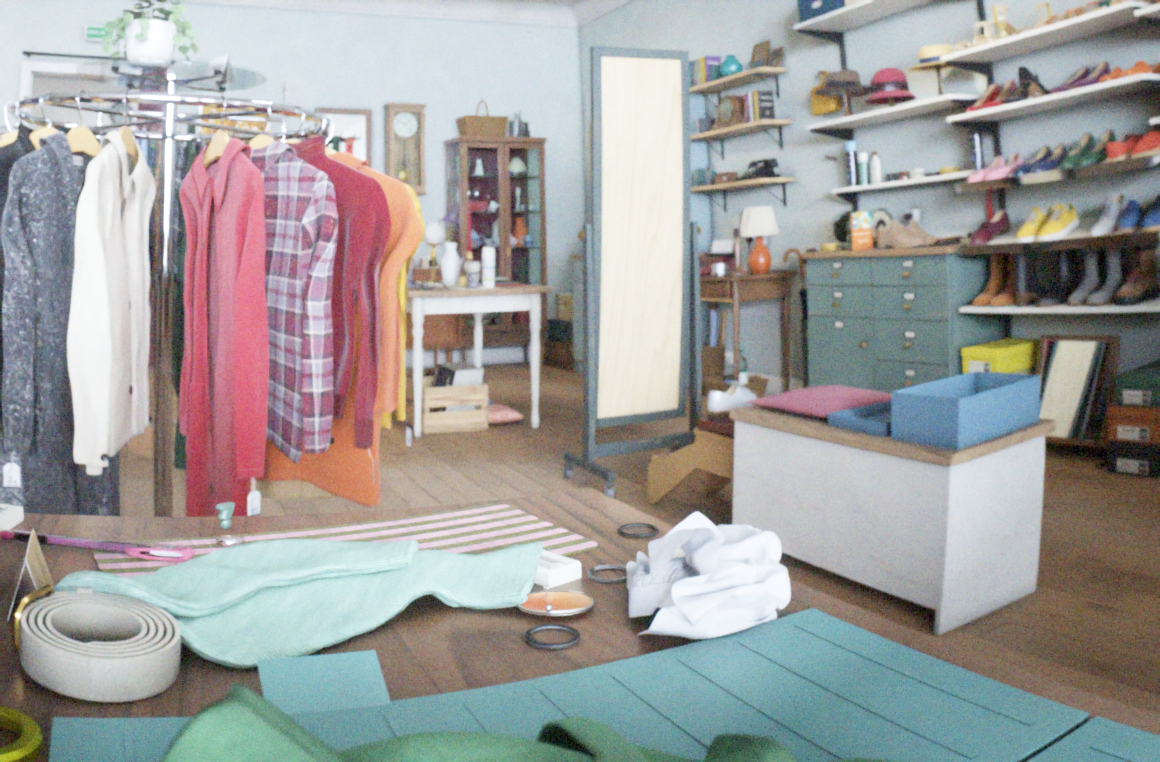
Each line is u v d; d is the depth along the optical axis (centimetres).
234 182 182.2
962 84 370.7
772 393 474.9
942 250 329.2
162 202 225.0
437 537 63.5
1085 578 161.7
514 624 46.7
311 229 181.9
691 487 308.4
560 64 759.5
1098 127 295.3
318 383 175.0
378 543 59.6
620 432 415.4
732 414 245.8
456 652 43.1
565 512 69.2
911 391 191.5
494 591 50.2
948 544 160.7
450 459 375.6
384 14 731.2
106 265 173.5
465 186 672.9
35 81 1108.3
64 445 170.3
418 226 206.2
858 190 419.4
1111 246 281.7
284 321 183.8
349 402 200.0
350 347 188.6
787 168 491.9
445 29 742.0
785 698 33.3
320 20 718.4
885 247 370.0
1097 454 256.4
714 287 477.9
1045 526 203.2
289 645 42.5
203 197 195.3
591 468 315.0
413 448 398.4
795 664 36.6
